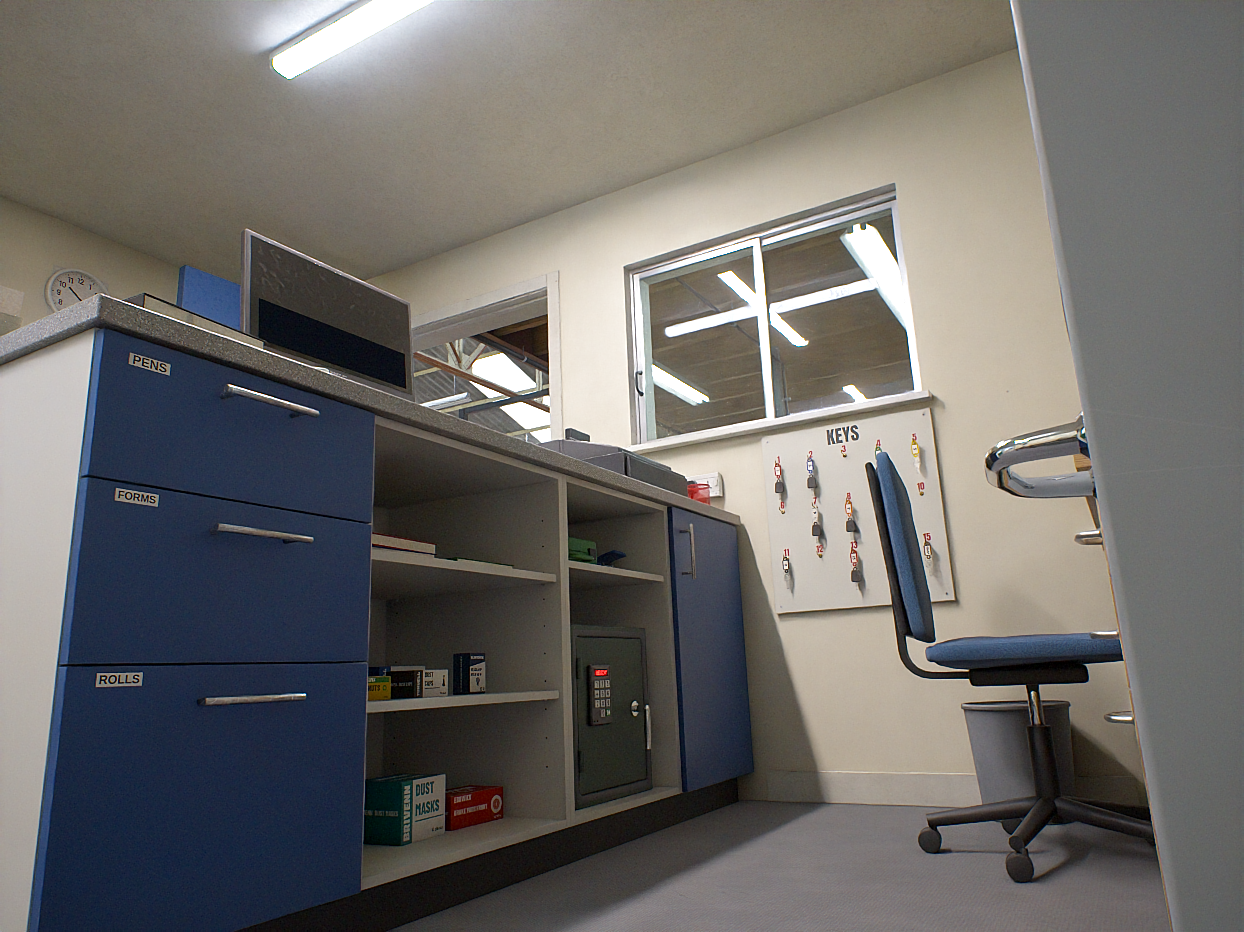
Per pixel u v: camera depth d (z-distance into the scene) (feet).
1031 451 1.133
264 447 4.500
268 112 9.994
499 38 8.993
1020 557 8.482
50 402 3.962
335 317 6.835
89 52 8.949
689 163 11.341
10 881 3.409
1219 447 0.533
